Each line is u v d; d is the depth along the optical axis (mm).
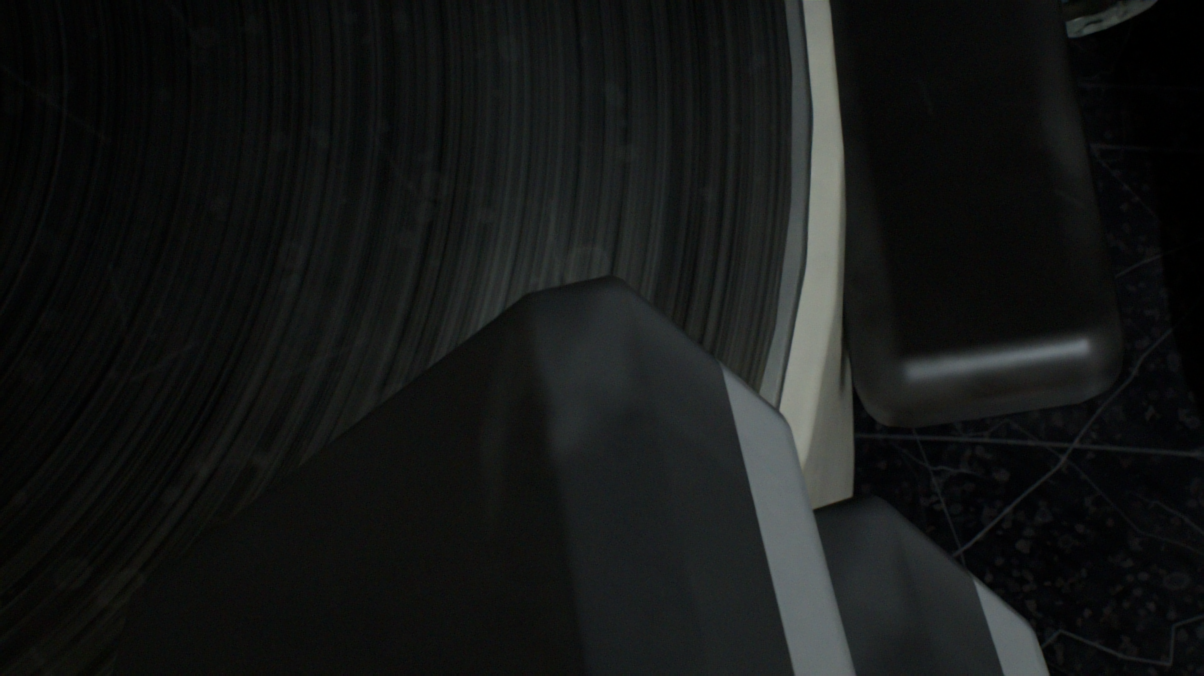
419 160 323
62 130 326
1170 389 495
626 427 84
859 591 92
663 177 325
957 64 363
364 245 320
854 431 496
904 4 366
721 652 77
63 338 318
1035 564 487
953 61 363
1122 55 514
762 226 323
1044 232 356
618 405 85
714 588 80
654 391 86
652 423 84
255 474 313
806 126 328
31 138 325
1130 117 510
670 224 324
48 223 322
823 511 95
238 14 329
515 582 80
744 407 91
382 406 91
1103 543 488
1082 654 483
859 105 362
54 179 324
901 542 94
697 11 331
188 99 326
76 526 312
